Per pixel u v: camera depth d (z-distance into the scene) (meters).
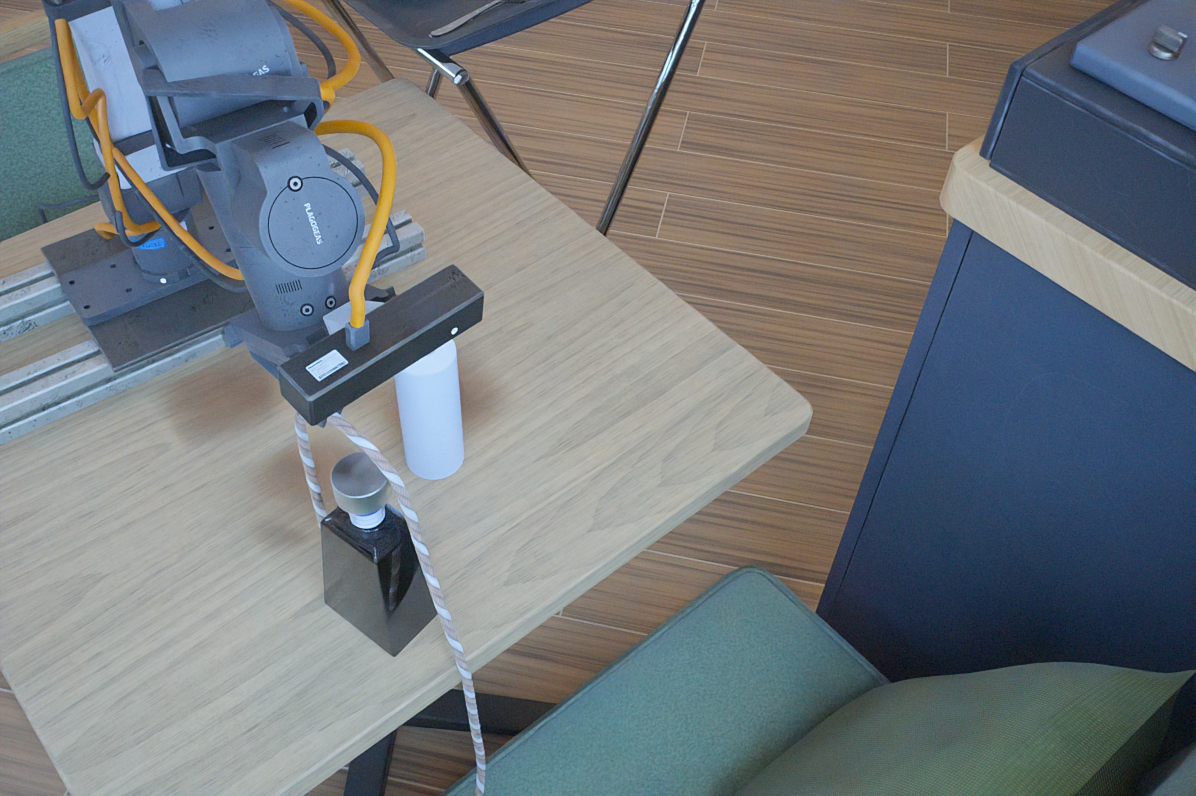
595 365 1.100
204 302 1.069
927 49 2.855
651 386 1.084
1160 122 0.798
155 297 1.068
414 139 1.323
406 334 0.627
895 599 1.284
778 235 2.374
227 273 0.843
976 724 0.860
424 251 1.176
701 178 2.491
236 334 0.707
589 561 0.954
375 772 1.547
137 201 0.974
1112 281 0.846
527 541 0.965
